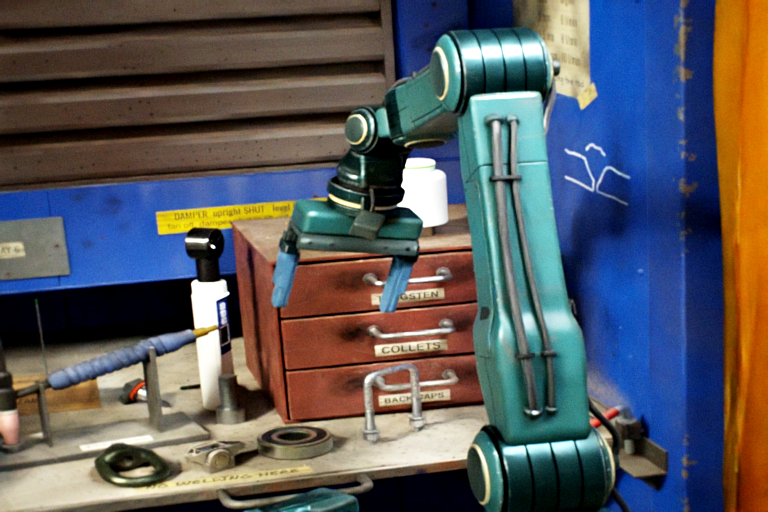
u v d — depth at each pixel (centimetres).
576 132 164.6
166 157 186.7
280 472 154.0
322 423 169.0
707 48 138.7
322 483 154.1
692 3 137.0
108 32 184.7
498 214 111.3
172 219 187.3
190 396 180.9
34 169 183.3
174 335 164.5
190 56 183.8
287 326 164.9
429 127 132.6
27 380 177.8
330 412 169.0
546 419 112.0
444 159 193.9
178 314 240.2
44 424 161.7
